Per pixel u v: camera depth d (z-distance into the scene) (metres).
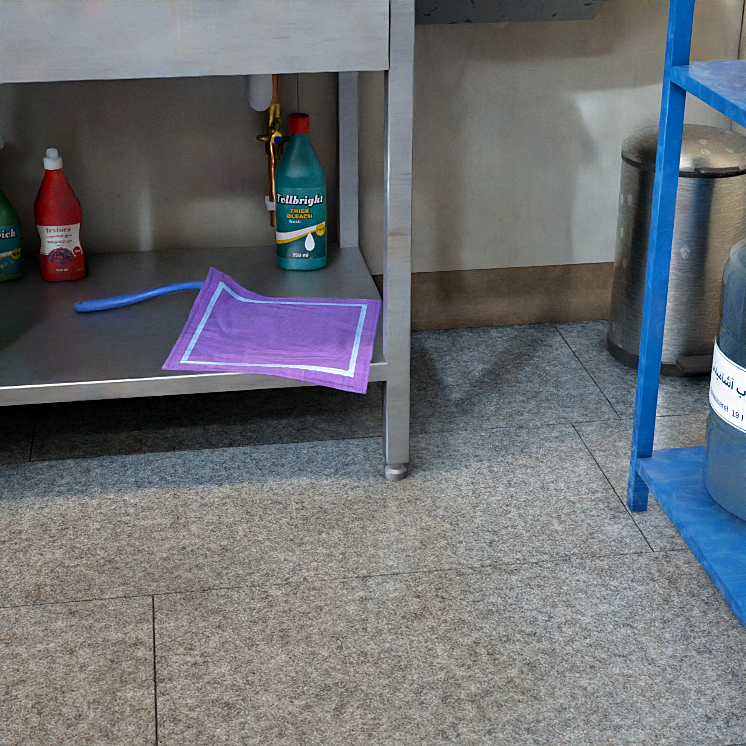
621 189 2.476
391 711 1.640
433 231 2.613
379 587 1.880
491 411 2.372
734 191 2.375
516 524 2.031
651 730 1.609
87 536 1.998
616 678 1.698
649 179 2.390
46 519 2.042
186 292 2.326
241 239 2.561
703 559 1.790
